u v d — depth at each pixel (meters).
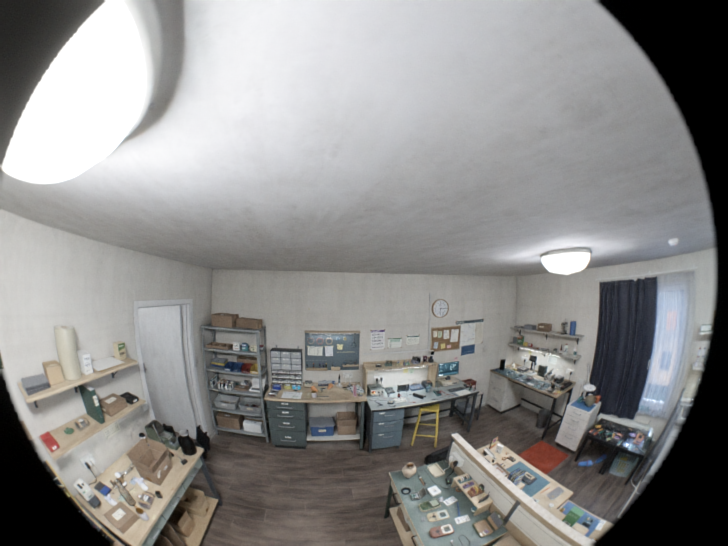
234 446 2.200
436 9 0.099
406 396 2.793
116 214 0.544
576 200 0.429
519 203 0.547
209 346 2.536
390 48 0.164
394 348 3.247
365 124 0.312
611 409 1.073
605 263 1.493
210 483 1.113
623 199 0.304
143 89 0.124
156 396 2.092
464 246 1.231
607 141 0.168
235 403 2.545
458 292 3.470
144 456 0.711
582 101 0.132
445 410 3.193
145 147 0.268
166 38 0.084
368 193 0.590
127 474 0.480
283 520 1.119
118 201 0.449
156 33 0.065
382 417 2.457
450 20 0.109
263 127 0.305
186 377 2.185
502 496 0.653
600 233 0.638
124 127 0.142
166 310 2.227
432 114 0.273
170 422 2.061
